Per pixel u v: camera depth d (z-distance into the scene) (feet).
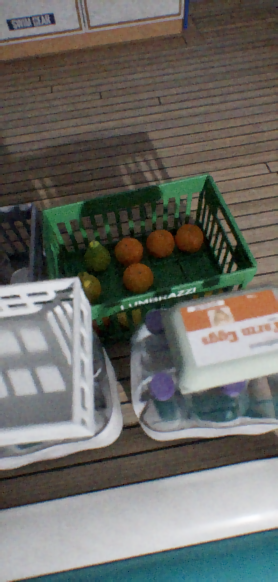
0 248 2.612
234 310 1.271
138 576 1.629
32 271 2.121
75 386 1.098
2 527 1.766
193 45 4.821
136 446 2.175
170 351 1.330
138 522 1.726
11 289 1.319
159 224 3.131
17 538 1.723
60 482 2.097
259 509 1.727
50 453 1.793
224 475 1.845
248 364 1.171
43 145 3.850
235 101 4.055
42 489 2.083
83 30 4.706
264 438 2.152
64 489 2.076
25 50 4.884
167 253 2.774
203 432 1.791
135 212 3.227
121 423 2.074
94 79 4.515
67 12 4.497
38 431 1.043
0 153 3.824
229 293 1.316
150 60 4.680
